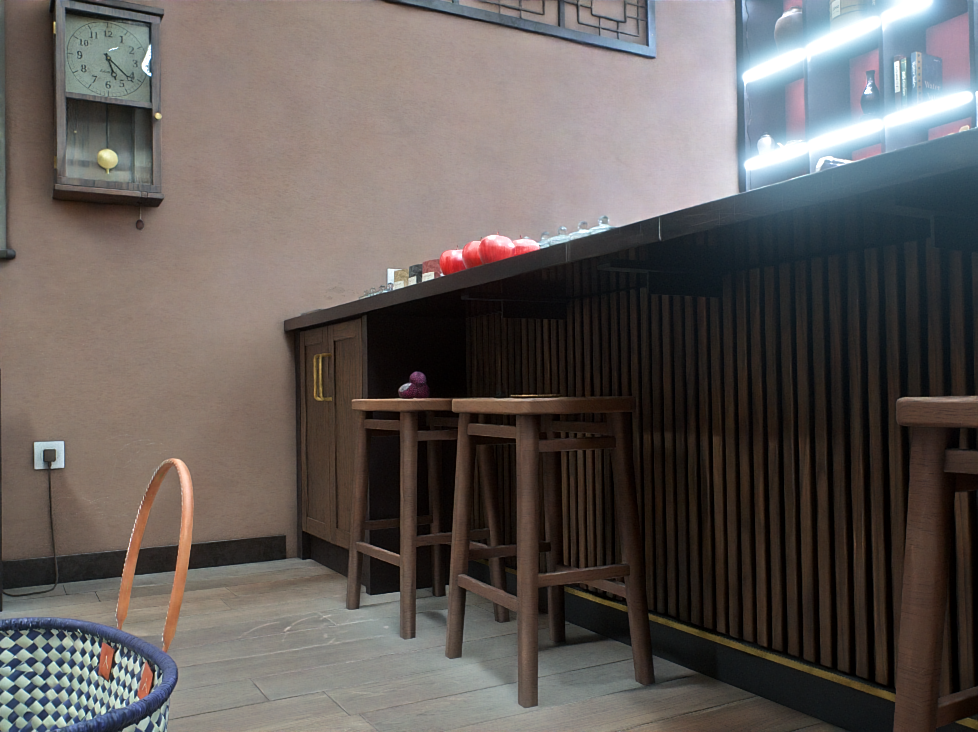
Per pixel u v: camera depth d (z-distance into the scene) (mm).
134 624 2238
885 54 3528
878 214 1171
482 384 2584
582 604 2133
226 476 3012
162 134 2939
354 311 2500
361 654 1946
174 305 2944
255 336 3072
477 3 3536
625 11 3880
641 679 1718
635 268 1599
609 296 2055
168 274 2937
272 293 3105
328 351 2819
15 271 2719
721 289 1722
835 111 3930
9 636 1381
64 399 2776
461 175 3482
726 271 1707
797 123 4242
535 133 3655
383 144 3324
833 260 1495
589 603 2108
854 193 1045
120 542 2845
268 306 3097
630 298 1974
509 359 2443
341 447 2735
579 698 1646
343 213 3240
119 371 2856
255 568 2939
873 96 3708
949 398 884
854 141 3814
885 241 1390
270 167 3113
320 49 3213
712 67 4143
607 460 2052
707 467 1764
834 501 1497
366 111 3294
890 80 3539
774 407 1610
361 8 3294
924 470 919
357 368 2593
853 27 3643
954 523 1326
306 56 3186
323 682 1761
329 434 2815
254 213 3081
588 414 2116
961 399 871
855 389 1458
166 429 2922
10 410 2703
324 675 1805
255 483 3059
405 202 3362
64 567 2753
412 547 2087
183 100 2974
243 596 2530
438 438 2158
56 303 2772
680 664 1828
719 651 1729
